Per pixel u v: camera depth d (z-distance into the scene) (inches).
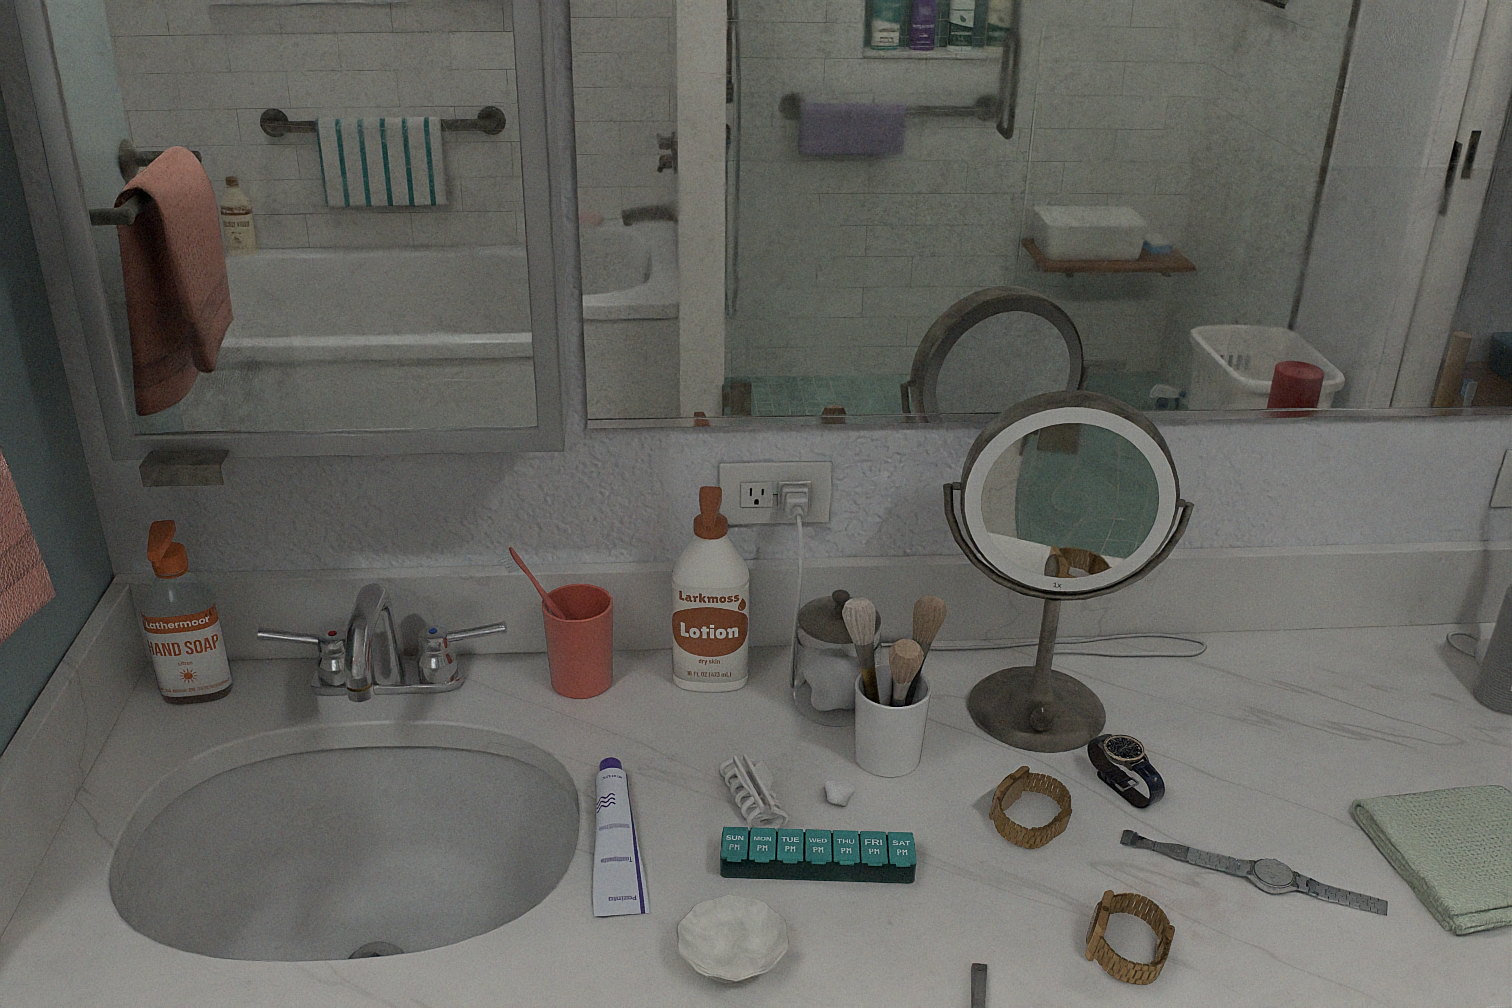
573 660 53.23
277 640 53.49
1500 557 58.60
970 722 53.40
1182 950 42.95
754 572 56.00
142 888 48.49
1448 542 58.80
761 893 44.99
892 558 56.80
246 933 51.55
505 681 55.28
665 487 54.72
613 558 56.13
